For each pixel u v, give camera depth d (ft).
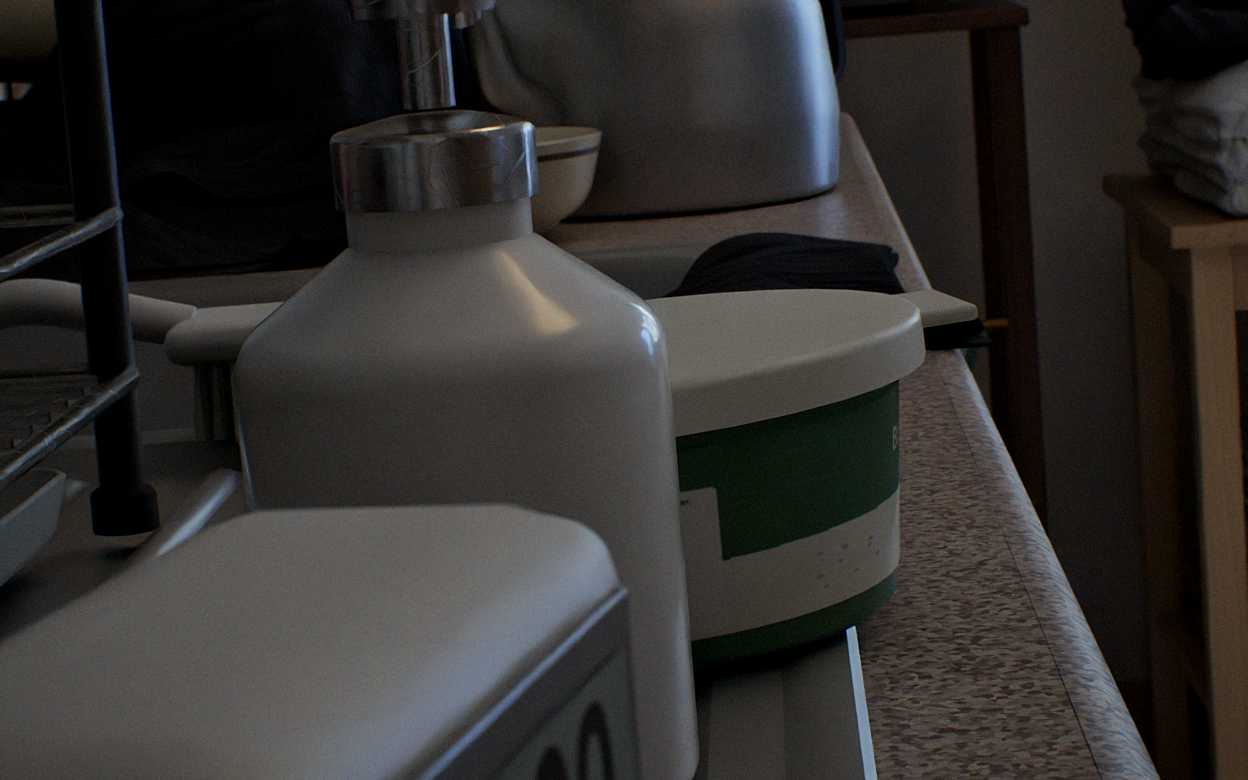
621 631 0.667
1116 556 12.120
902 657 1.764
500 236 1.453
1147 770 1.532
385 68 4.749
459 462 1.395
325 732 0.527
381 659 0.569
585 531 0.690
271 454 1.436
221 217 4.457
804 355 1.678
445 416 1.391
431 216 1.439
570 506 1.414
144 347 3.889
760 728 1.600
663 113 4.363
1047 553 2.041
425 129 1.437
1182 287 9.966
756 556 1.695
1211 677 9.707
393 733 0.545
